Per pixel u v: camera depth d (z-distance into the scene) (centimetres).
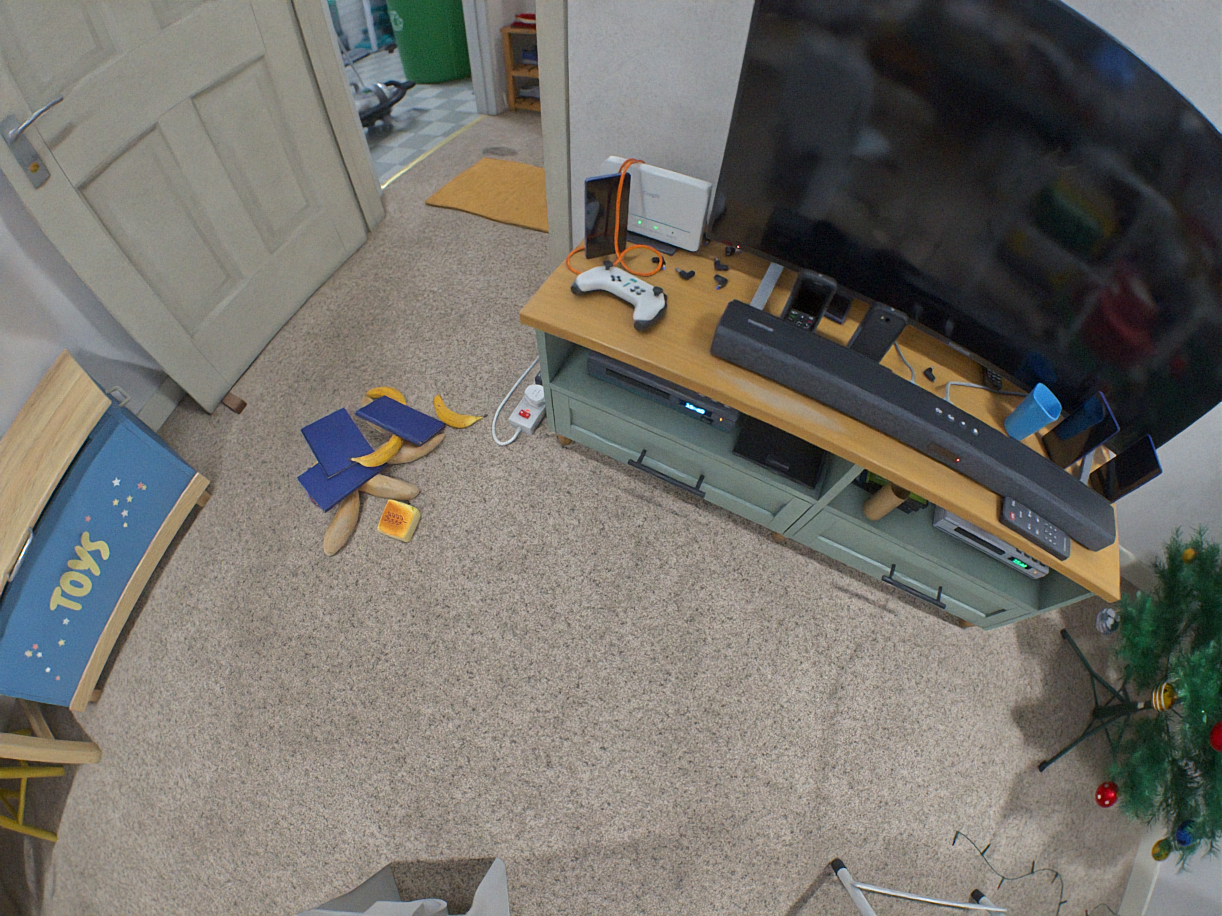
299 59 88.1
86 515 70.9
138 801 70.2
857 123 47.9
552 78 77.8
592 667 94.4
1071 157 33.7
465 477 112.7
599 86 77.6
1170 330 38.3
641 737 88.2
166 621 92.4
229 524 105.1
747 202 66.7
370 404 111.1
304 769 81.2
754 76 49.1
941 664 93.3
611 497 111.2
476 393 123.5
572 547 105.8
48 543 61.8
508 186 167.5
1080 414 57.8
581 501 110.7
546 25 67.6
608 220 74.9
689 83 70.2
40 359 71.2
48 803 61.6
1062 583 68.5
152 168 69.6
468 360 128.4
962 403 70.1
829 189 58.1
